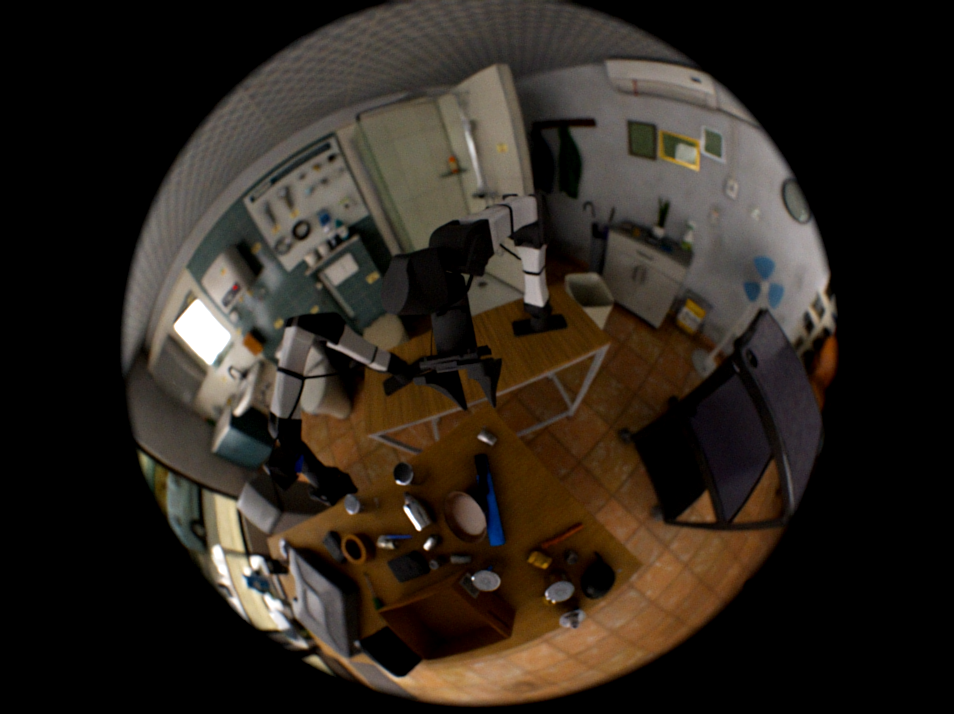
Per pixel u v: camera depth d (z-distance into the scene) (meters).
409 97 0.570
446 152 1.290
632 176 1.017
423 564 0.323
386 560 0.341
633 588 0.386
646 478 0.866
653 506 0.729
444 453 0.539
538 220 0.365
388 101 0.750
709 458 0.374
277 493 0.671
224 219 0.465
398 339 1.458
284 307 1.255
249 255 0.805
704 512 0.490
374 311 1.709
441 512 0.433
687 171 0.571
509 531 0.374
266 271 0.988
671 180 0.748
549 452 1.178
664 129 0.450
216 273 0.525
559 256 2.461
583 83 0.538
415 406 0.641
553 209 2.024
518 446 0.510
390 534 0.398
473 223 0.242
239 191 0.481
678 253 0.973
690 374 1.140
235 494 0.728
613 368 1.403
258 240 0.807
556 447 1.186
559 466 1.106
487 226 0.250
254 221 0.696
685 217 0.855
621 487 0.897
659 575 0.362
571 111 0.885
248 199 0.545
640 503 0.782
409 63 0.346
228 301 0.689
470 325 0.273
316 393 1.325
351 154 0.894
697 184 0.572
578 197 1.641
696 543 0.368
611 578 0.183
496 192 1.342
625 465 0.974
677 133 0.390
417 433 1.453
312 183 0.854
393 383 0.705
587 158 1.214
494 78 0.484
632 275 1.386
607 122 0.764
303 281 1.273
